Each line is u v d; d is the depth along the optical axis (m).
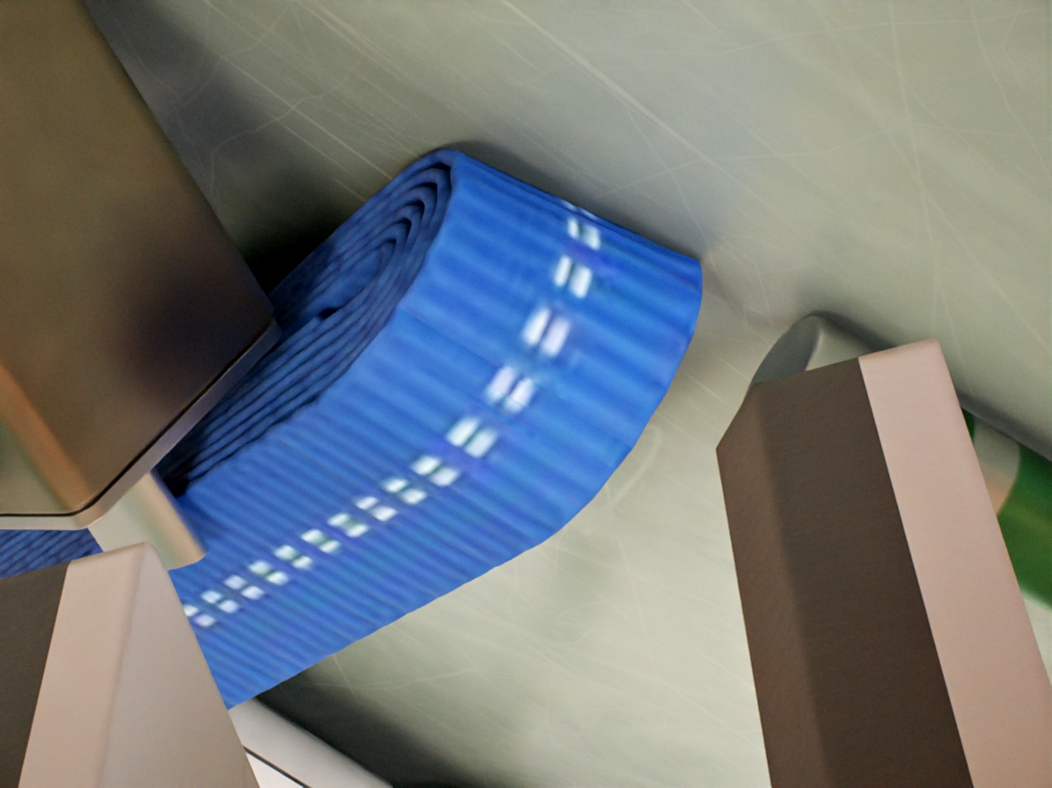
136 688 0.111
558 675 0.395
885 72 0.241
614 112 0.263
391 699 0.432
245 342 0.279
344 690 0.436
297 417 0.272
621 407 0.270
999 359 0.275
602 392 0.269
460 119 0.275
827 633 0.099
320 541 0.289
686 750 0.402
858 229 0.265
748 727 0.385
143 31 0.284
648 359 0.271
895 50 0.238
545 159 0.275
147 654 0.114
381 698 0.433
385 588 0.293
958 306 0.270
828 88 0.247
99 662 0.111
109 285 0.269
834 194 0.261
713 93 0.254
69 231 0.266
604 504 0.340
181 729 0.116
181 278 0.274
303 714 0.455
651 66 0.254
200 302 0.276
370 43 0.269
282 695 0.450
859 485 0.107
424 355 0.265
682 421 0.313
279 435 0.275
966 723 0.092
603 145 0.269
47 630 0.114
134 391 0.270
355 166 0.291
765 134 0.257
